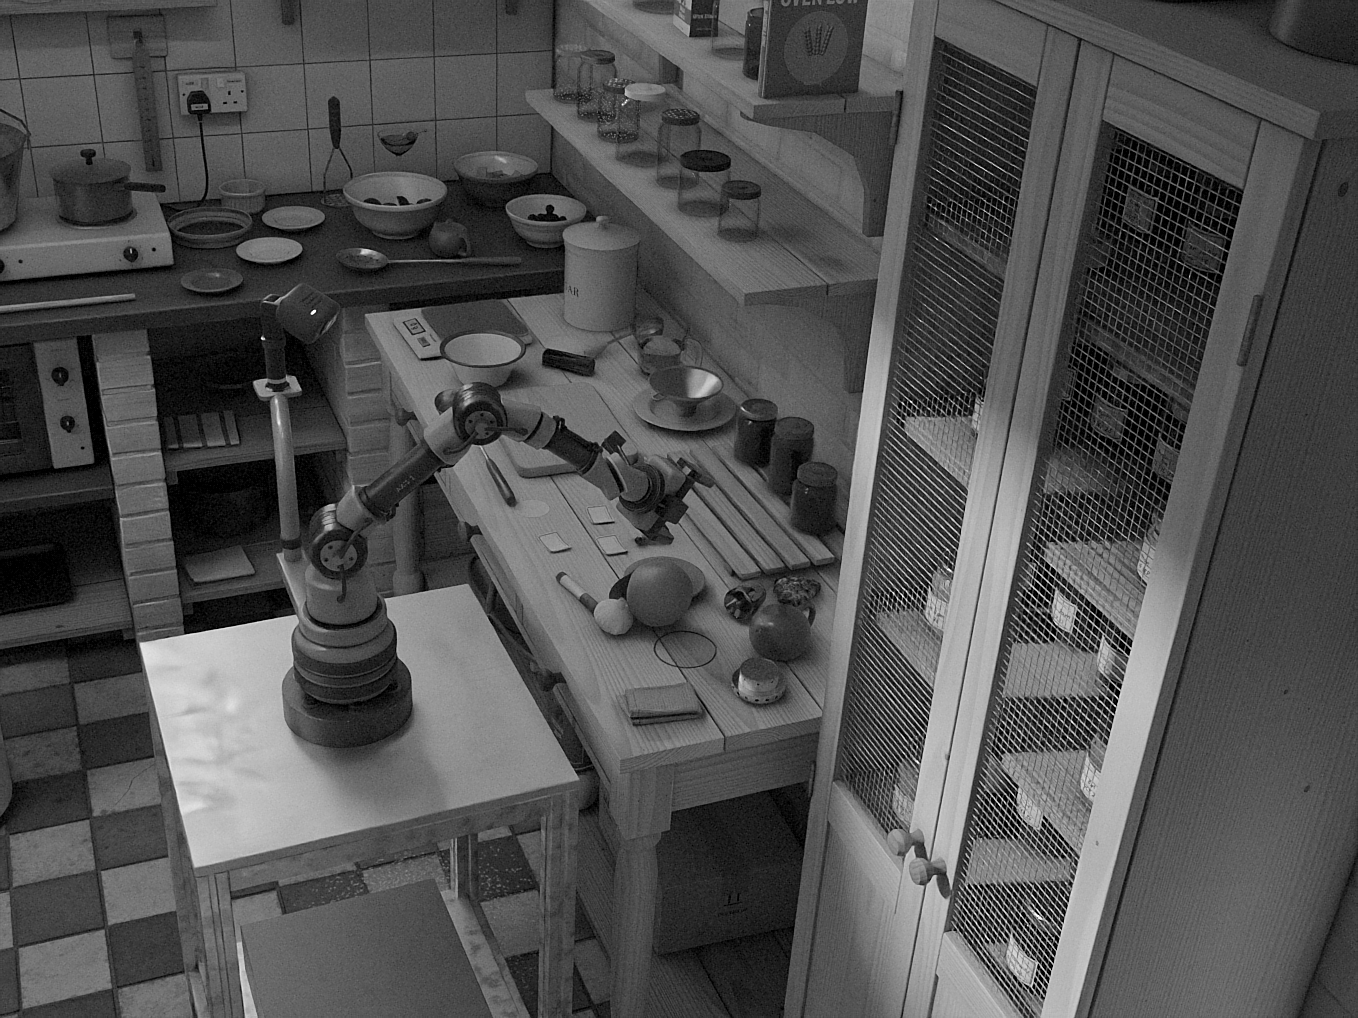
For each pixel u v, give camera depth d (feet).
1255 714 5.072
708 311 10.543
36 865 9.990
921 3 5.500
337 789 6.894
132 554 11.420
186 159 11.998
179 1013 9.046
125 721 11.245
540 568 8.245
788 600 8.034
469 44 12.358
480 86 12.557
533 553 8.366
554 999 7.678
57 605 11.845
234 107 11.821
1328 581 4.873
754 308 9.843
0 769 10.199
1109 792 5.161
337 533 6.762
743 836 8.892
